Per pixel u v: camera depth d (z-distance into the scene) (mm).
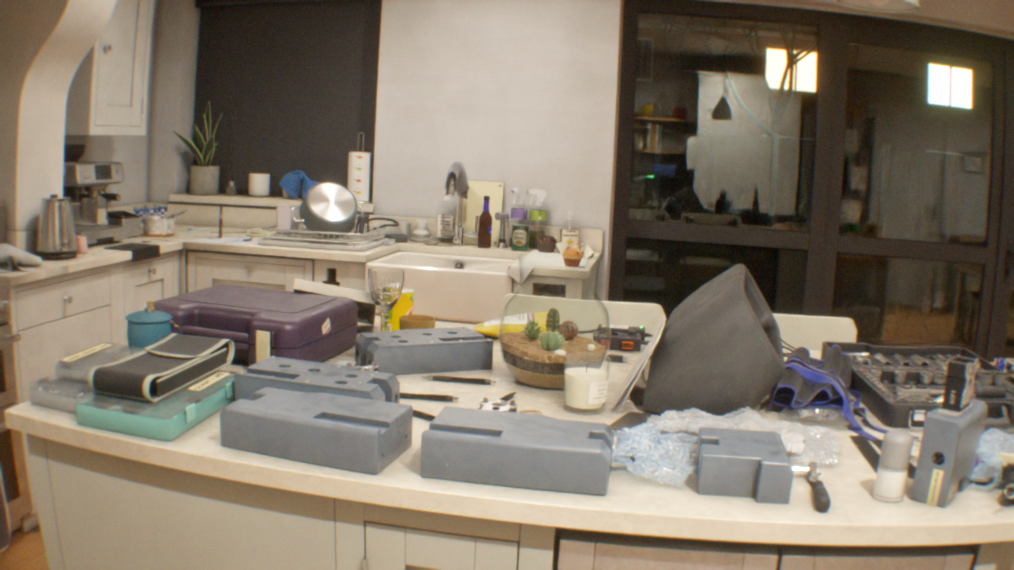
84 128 3329
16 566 2405
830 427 1483
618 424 1463
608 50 3937
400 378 1706
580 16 3940
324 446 1203
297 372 1472
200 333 1689
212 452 1221
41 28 2789
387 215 4208
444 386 1667
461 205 4014
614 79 3948
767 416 1548
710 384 1498
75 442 1251
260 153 4449
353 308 1898
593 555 1146
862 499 1141
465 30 4038
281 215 3801
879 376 1703
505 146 4071
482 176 4106
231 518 1239
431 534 1183
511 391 1657
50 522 1314
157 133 4379
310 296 1903
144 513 1269
